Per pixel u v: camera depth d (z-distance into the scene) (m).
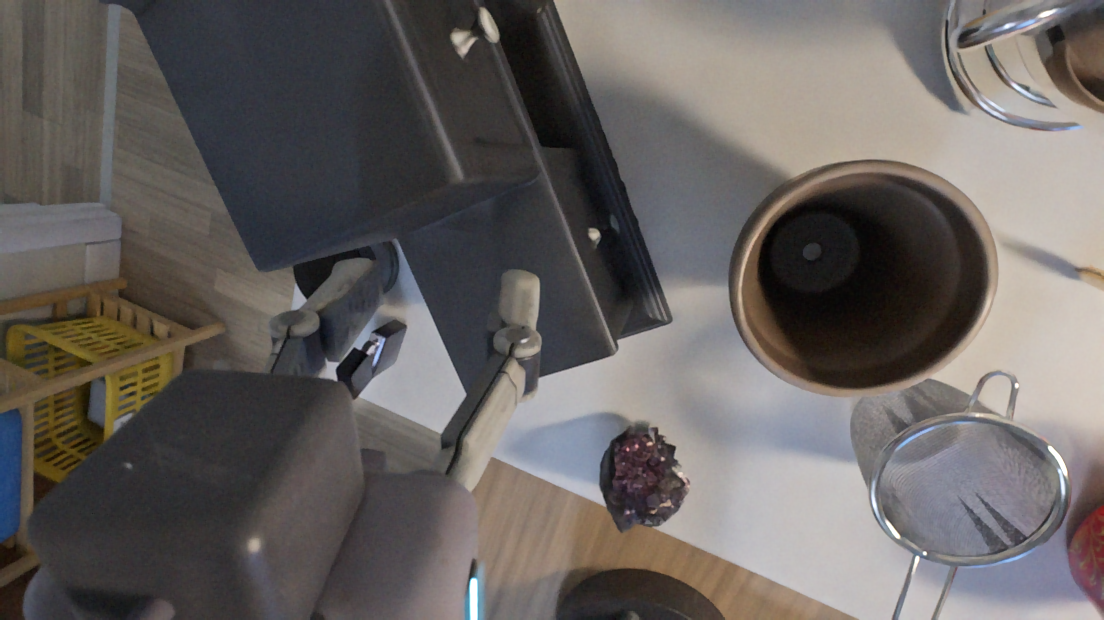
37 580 0.066
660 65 0.339
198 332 1.382
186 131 1.342
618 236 0.351
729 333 0.369
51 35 1.372
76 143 1.436
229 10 0.173
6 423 1.040
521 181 0.246
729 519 0.402
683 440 0.396
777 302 0.326
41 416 1.463
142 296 1.510
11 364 1.084
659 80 0.341
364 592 0.066
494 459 0.600
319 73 0.169
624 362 0.392
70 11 1.340
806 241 0.337
